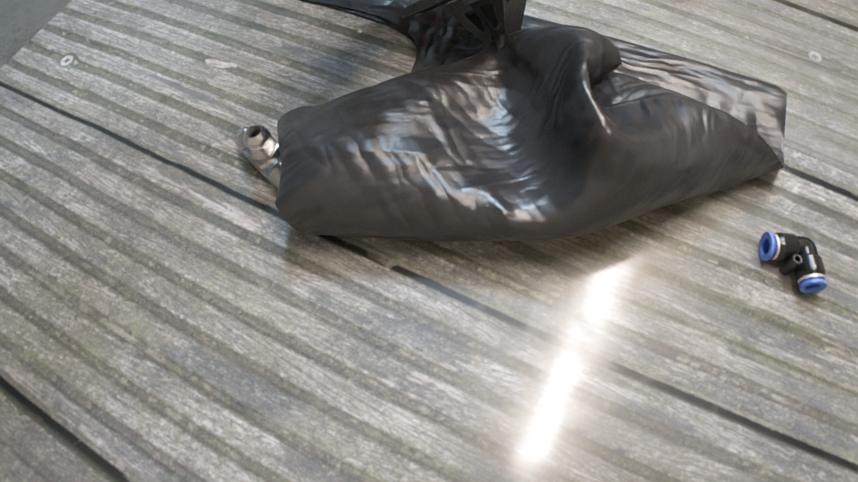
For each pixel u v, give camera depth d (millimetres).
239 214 374
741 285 338
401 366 323
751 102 399
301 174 328
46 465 299
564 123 321
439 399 313
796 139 388
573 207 310
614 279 343
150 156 400
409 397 315
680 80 413
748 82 411
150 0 484
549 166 331
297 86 425
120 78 439
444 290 344
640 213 328
